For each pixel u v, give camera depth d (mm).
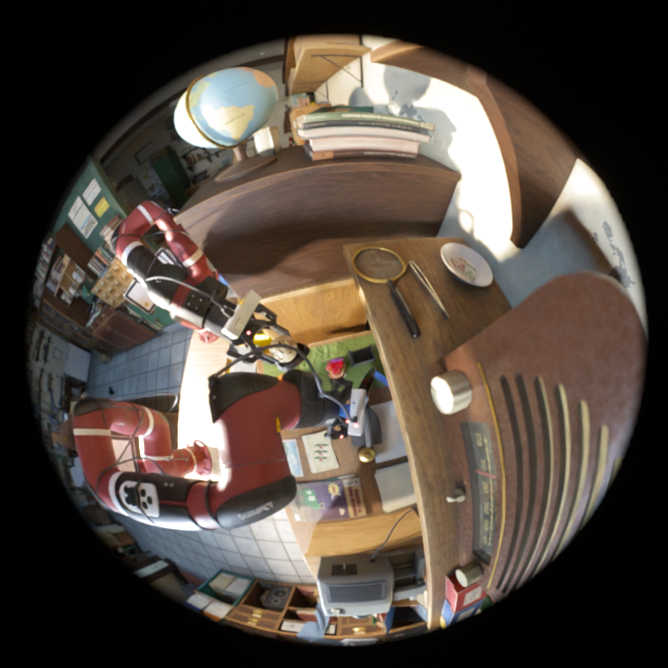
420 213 342
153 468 308
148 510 70
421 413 197
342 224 352
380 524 385
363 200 301
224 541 829
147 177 1467
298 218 316
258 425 180
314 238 374
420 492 157
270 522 991
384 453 537
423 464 172
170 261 501
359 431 305
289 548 867
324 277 509
